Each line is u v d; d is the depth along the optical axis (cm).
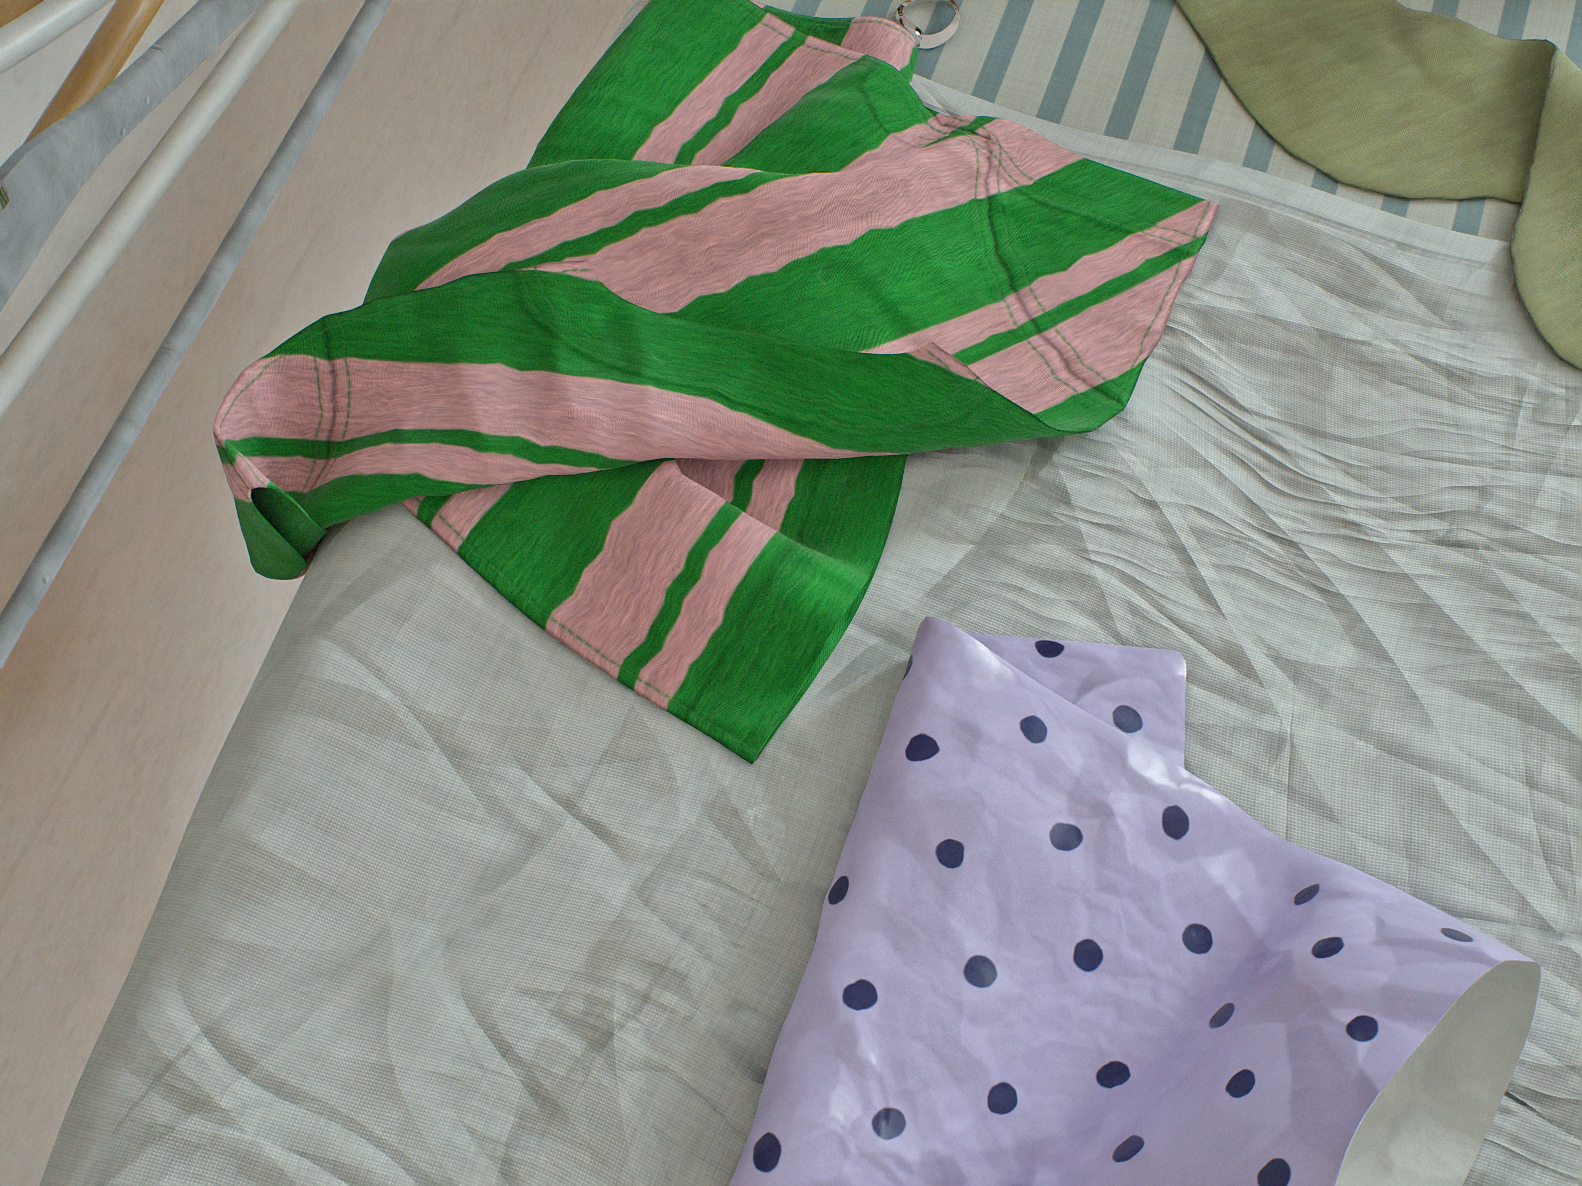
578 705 53.5
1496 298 59.8
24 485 72.3
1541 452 57.4
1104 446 57.5
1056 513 56.4
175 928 50.4
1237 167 62.4
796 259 58.1
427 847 51.5
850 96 61.0
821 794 52.3
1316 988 46.0
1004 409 54.8
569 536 55.2
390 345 57.8
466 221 59.2
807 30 64.7
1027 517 56.4
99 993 89.9
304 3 82.1
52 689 78.3
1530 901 50.7
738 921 50.6
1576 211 61.1
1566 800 52.1
